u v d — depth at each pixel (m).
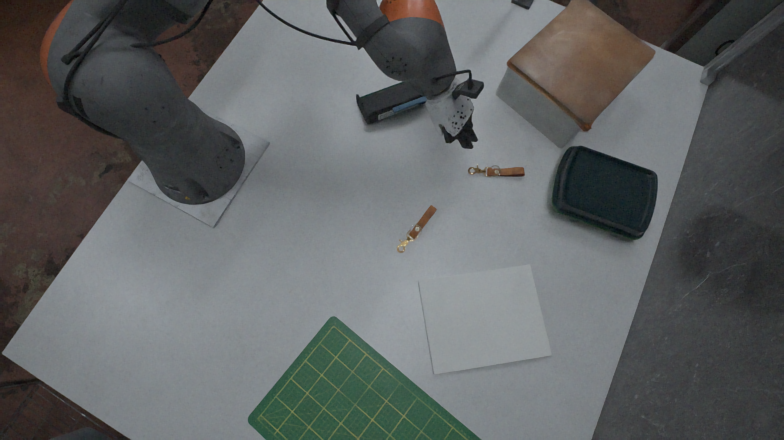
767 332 0.592
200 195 0.993
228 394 0.887
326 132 1.068
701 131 1.049
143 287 0.949
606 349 0.925
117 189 1.772
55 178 1.782
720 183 0.871
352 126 1.074
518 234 0.998
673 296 0.844
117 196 1.011
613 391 0.882
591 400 0.894
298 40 1.148
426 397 0.889
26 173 1.787
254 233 0.989
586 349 0.924
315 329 0.929
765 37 0.962
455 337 0.916
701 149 1.009
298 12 1.175
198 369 0.901
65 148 1.824
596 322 0.941
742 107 0.923
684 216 0.944
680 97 1.115
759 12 1.506
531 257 0.982
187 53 1.973
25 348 0.906
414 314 0.941
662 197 1.031
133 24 0.659
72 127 1.853
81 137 1.840
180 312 0.935
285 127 1.070
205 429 0.867
